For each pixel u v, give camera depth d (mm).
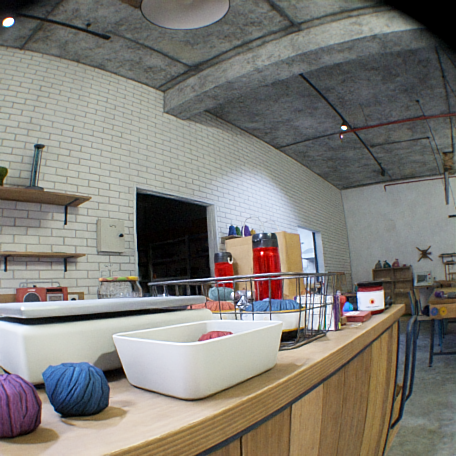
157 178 2940
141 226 6962
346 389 501
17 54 1723
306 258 7770
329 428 445
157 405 232
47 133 2086
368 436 672
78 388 193
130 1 1449
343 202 7103
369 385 636
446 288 3301
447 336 3676
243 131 4162
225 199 3688
